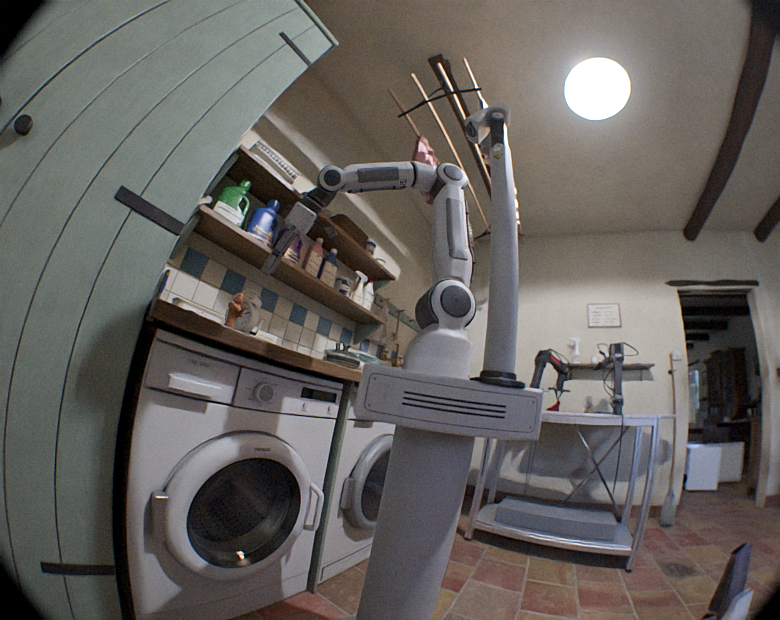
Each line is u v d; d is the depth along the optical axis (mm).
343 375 777
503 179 491
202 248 928
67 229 223
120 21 163
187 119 385
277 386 643
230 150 492
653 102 915
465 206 694
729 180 1001
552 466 1799
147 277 366
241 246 962
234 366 543
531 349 2286
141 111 293
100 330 287
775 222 855
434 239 648
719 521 694
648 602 385
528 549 1063
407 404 349
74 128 188
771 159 584
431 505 398
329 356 990
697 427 3269
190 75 361
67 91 147
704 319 3043
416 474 423
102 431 266
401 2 862
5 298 130
